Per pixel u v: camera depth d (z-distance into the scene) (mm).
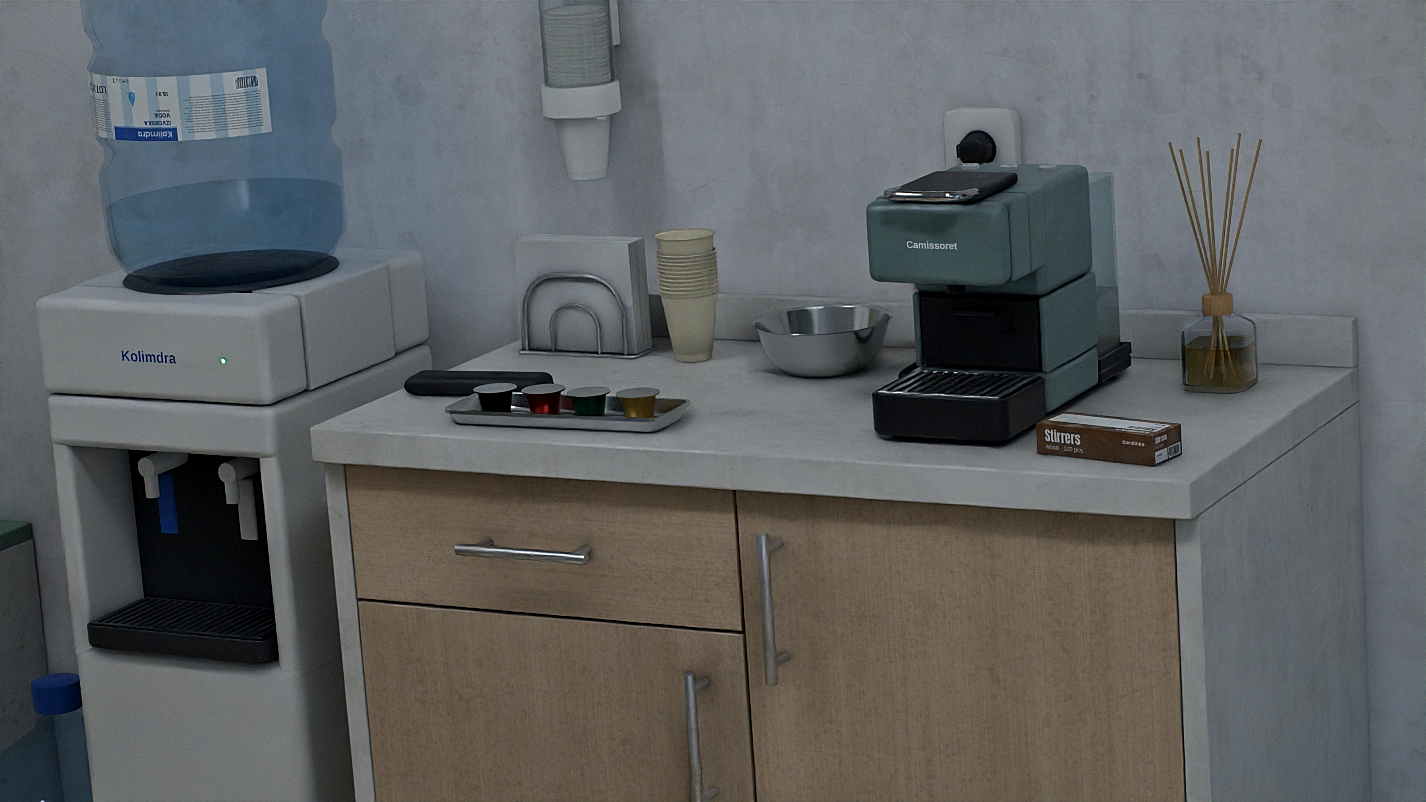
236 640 4026
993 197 3504
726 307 4068
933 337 3635
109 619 4134
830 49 3955
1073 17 3813
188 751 4111
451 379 3889
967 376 3598
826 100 3971
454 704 3819
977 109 3877
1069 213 3611
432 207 4245
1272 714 3571
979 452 3501
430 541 3785
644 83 4073
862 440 3580
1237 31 3732
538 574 3731
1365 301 3735
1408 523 3769
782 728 3636
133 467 4193
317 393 4026
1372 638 3818
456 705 3818
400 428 3765
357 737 3890
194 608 4161
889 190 3487
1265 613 3540
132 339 4012
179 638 4064
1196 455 3433
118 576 4186
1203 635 3396
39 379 4582
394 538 3806
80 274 4512
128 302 4011
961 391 3535
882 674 3567
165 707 4112
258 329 3930
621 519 3668
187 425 4004
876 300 3987
